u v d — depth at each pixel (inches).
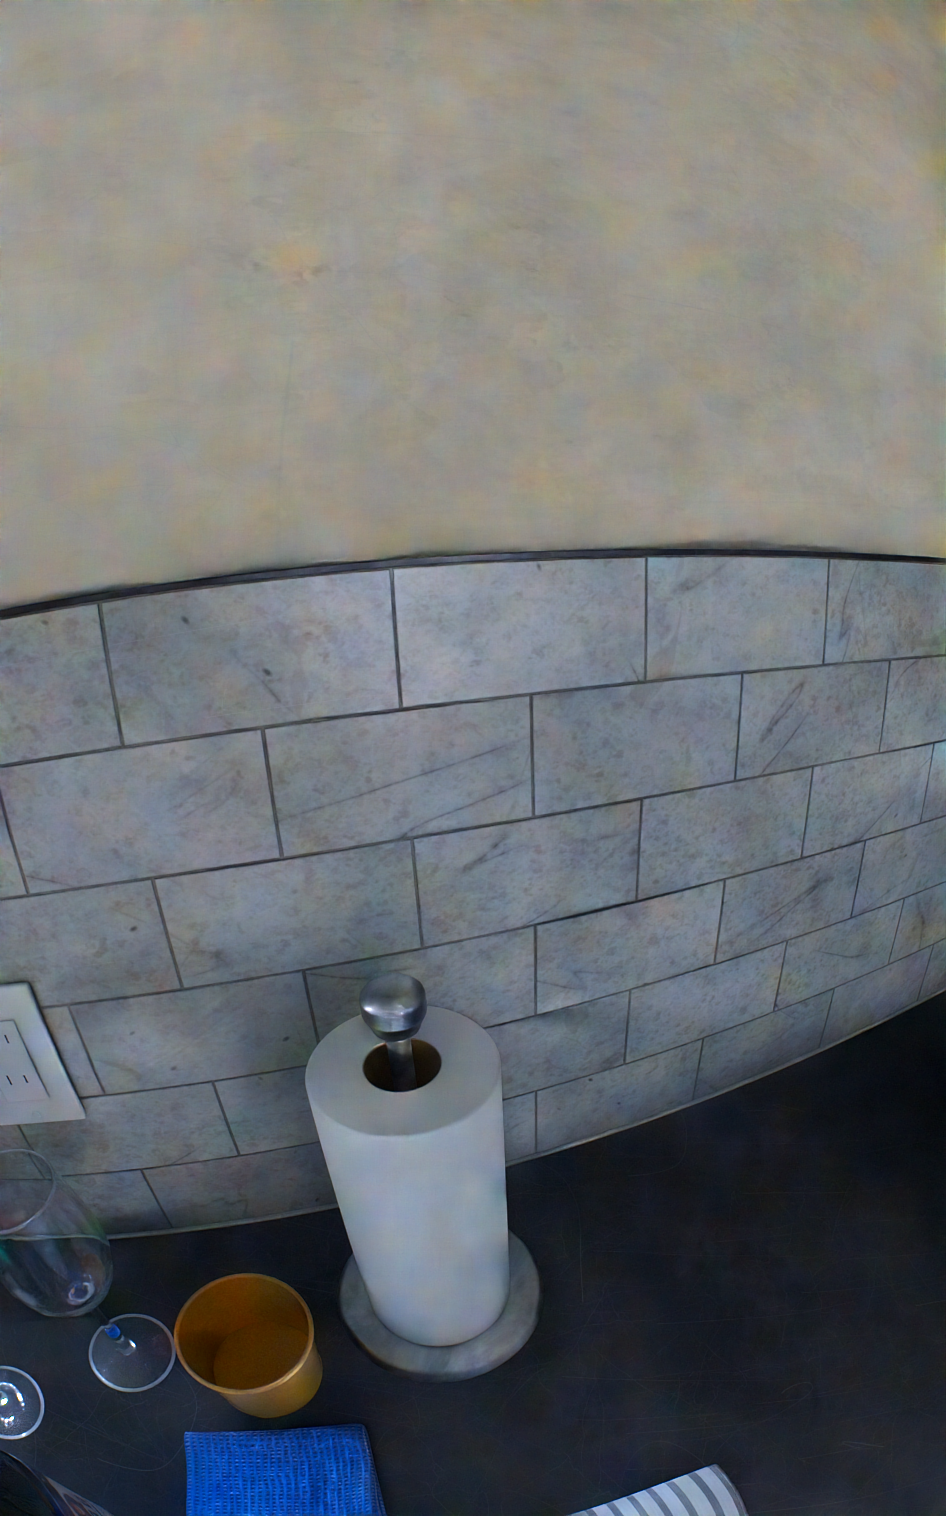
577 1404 12.64
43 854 13.38
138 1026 15.27
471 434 13.91
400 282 12.39
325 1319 15.15
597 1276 16.39
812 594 17.56
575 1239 17.69
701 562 16.21
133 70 8.65
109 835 13.77
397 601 14.28
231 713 13.89
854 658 18.73
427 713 15.24
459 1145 11.71
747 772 18.63
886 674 19.37
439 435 13.72
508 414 14.01
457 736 15.63
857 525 17.75
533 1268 16.40
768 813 19.37
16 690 12.25
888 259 15.43
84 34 7.61
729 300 14.57
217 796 14.31
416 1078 14.12
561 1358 13.98
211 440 12.34
